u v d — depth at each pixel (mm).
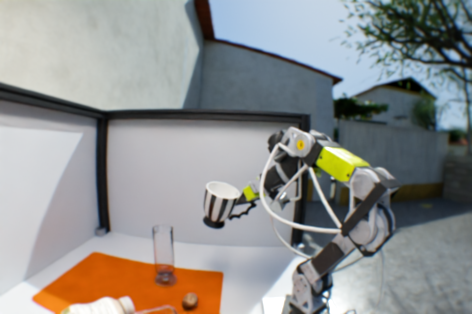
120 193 851
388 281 1314
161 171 844
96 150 810
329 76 4315
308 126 784
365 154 3876
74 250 618
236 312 440
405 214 2999
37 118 475
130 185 849
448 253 1427
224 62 4350
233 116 792
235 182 836
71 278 452
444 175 3848
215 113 803
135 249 729
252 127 830
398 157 3864
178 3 2176
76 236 652
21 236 390
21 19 403
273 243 836
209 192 511
